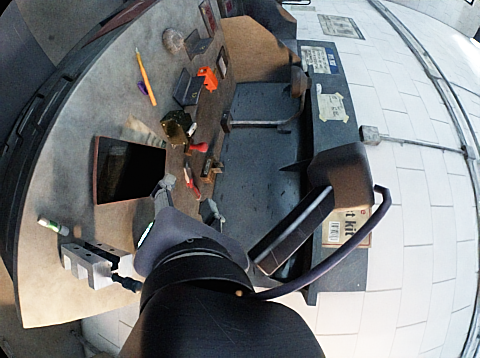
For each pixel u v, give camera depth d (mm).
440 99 879
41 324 94
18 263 94
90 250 193
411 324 506
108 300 245
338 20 1305
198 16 471
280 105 942
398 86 946
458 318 426
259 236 726
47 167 153
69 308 157
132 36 253
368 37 1179
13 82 119
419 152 776
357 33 1196
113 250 221
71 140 189
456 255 560
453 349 350
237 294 60
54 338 405
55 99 232
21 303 77
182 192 550
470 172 670
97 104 225
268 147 860
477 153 704
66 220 185
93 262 159
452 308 465
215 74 709
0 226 147
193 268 52
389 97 919
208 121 703
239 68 931
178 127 413
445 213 646
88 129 218
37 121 222
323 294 633
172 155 480
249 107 962
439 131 799
